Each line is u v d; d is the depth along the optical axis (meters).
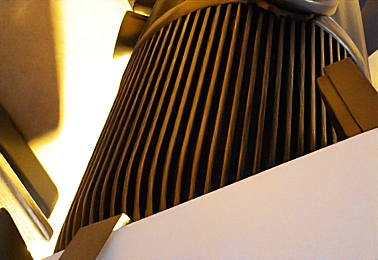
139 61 0.200
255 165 0.144
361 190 0.076
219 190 0.089
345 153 0.084
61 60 0.383
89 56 0.380
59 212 0.420
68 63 0.383
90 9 0.370
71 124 0.397
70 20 0.373
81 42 0.378
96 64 0.382
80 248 0.086
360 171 0.079
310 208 0.076
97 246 0.084
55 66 0.384
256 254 0.072
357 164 0.081
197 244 0.079
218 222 0.081
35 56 0.383
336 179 0.080
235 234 0.078
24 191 0.368
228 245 0.076
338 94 0.143
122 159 0.154
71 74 0.385
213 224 0.081
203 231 0.081
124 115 0.174
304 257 0.069
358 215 0.072
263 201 0.082
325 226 0.072
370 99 0.131
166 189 0.141
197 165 0.144
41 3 0.371
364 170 0.079
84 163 0.406
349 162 0.082
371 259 0.065
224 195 0.087
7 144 0.374
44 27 0.376
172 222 0.086
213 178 0.144
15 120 0.400
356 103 0.132
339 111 0.136
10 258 0.156
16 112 0.397
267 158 0.150
